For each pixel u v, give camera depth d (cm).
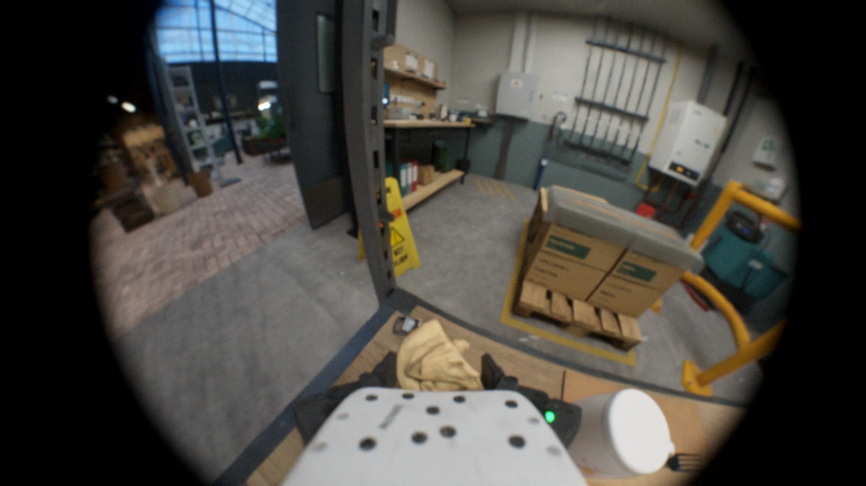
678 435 8.8
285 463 8.9
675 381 49.1
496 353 24.6
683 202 168.6
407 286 110.4
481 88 259.6
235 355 52.8
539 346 80.6
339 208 166.2
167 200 125.3
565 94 209.0
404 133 132.4
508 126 265.8
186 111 164.9
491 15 193.2
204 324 57.3
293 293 91.8
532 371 21.9
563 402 7.3
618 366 65.2
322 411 6.6
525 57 208.0
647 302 68.5
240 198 187.3
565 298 91.5
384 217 23.2
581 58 174.5
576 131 225.8
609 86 174.3
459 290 111.4
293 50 77.8
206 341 51.2
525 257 134.1
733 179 108.6
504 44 210.2
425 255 136.4
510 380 9.9
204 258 94.2
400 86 169.9
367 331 25.8
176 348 40.5
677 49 102.3
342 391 8.1
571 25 157.1
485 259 138.0
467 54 239.9
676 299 98.7
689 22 65.7
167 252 84.9
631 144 192.2
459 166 309.8
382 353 23.3
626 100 170.7
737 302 66.8
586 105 202.2
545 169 274.4
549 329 89.0
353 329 81.6
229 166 334.3
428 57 204.5
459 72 260.4
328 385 17.8
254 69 538.6
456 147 329.1
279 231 140.0
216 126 493.2
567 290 90.4
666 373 54.5
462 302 103.8
